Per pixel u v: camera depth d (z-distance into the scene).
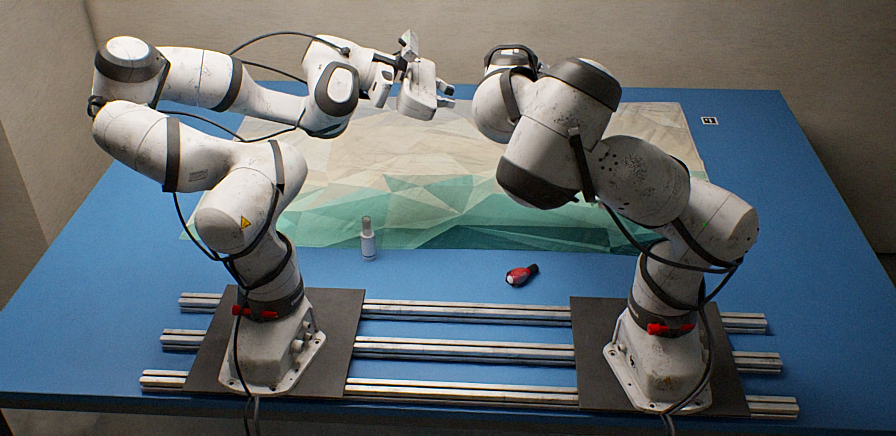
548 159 1.072
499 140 1.194
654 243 1.403
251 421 2.095
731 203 1.246
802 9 2.469
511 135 1.160
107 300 1.718
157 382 1.488
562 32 2.569
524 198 1.093
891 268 2.925
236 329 1.375
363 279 1.760
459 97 2.441
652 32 2.547
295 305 1.473
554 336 1.608
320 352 1.533
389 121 2.326
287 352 1.461
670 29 2.537
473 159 2.151
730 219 1.232
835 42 2.522
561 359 1.540
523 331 1.621
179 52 1.510
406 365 1.551
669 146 2.189
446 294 1.715
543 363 1.542
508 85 1.133
